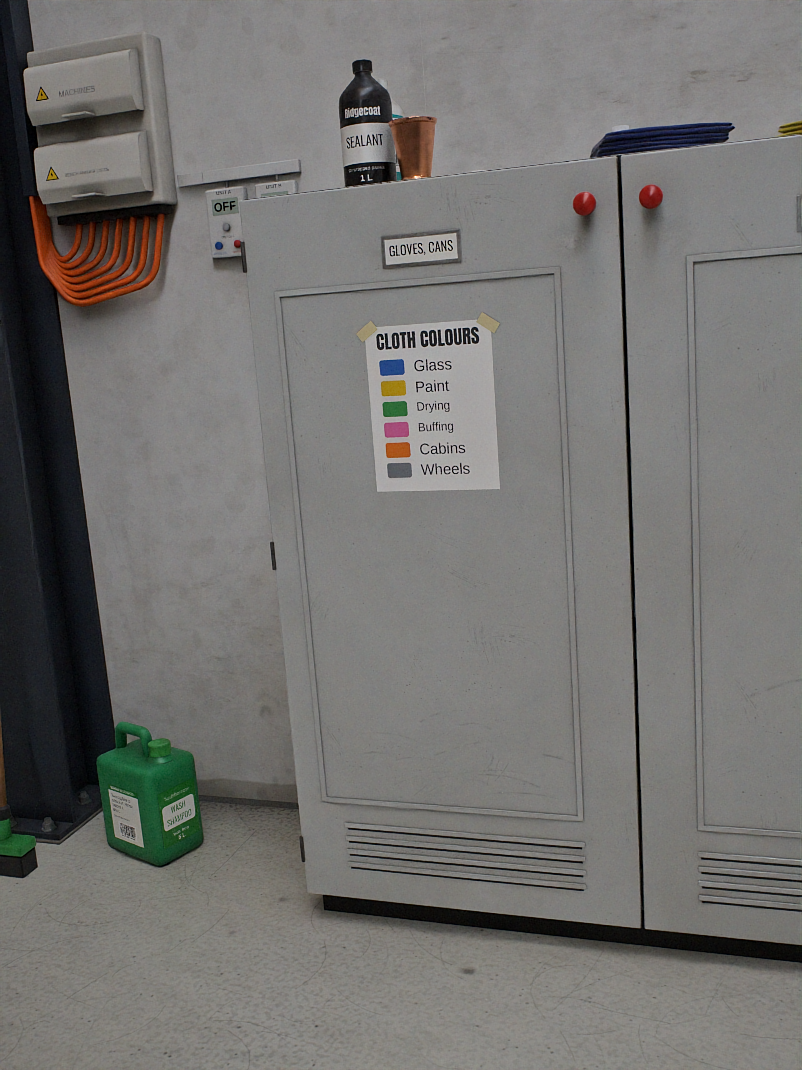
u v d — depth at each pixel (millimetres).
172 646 2526
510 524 1727
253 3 2144
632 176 1558
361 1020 1722
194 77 2215
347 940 1950
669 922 1785
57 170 2234
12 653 2415
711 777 1710
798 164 1487
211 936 1996
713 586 1646
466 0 2016
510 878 1857
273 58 2155
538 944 1893
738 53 1891
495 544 1742
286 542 1860
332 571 1844
